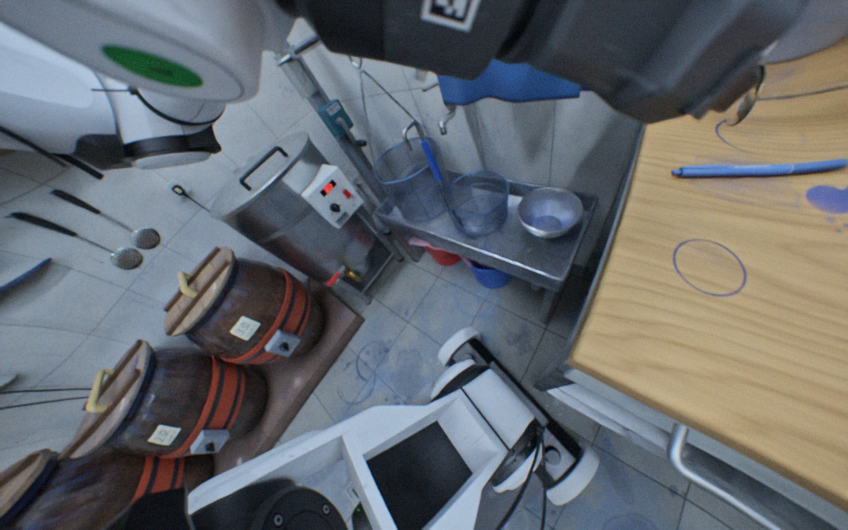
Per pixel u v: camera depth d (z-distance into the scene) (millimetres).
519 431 301
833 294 107
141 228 772
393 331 1160
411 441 268
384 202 1035
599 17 58
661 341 134
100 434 537
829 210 128
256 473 159
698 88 60
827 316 103
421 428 288
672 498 518
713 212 161
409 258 1395
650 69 66
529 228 671
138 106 160
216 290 710
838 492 79
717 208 161
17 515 522
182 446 692
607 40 64
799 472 83
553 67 74
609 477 605
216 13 51
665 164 201
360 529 484
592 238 831
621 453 627
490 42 69
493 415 310
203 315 683
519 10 67
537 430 314
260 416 1020
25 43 121
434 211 985
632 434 544
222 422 810
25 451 684
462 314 1084
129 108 158
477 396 330
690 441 185
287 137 888
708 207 165
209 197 945
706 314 130
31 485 544
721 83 57
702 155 191
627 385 130
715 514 469
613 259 174
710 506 479
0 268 546
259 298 832
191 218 916
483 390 344
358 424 217
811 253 120
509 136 693
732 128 194
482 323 1027
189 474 822
